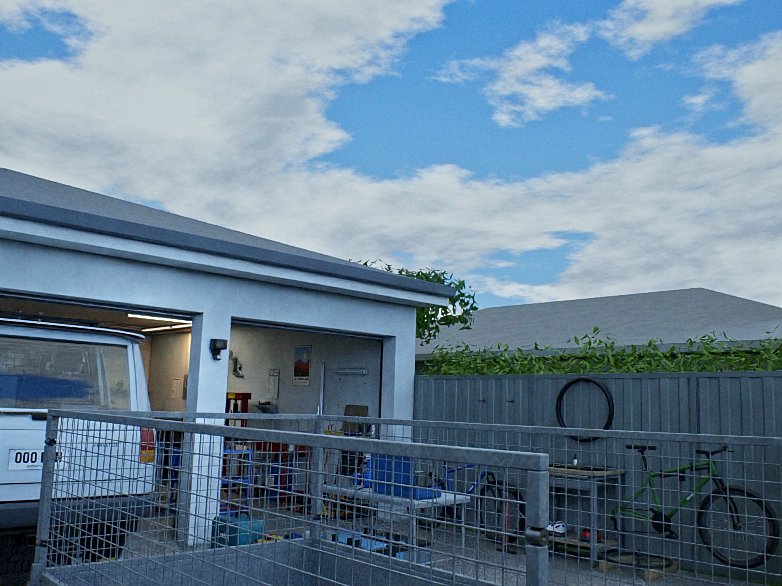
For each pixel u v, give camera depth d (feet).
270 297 25.362
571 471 21.955
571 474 22.028
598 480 21.992
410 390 29.754
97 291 21.078
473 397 27.584
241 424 36.313
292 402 35.127
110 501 15.456
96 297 21.040
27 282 19.713
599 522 23.036
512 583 18.946
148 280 22.236
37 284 19.897
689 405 21.428
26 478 14.373
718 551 19.082
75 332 16.036
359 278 25.763
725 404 20.621
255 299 24.918
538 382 25.513
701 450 18.904
